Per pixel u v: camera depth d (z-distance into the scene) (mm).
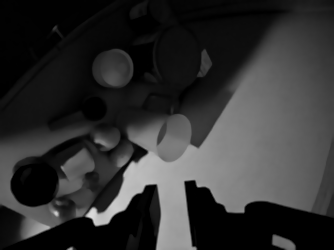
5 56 822
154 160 583
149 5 414
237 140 493
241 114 543
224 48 840
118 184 584
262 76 604
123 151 527
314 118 414
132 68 482
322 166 334
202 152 521
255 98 557
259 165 418
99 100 487
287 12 833
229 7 1039
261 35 781
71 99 449
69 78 432
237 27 938
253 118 513
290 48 630
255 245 56
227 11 1073
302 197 321
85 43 435
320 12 700
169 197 475
